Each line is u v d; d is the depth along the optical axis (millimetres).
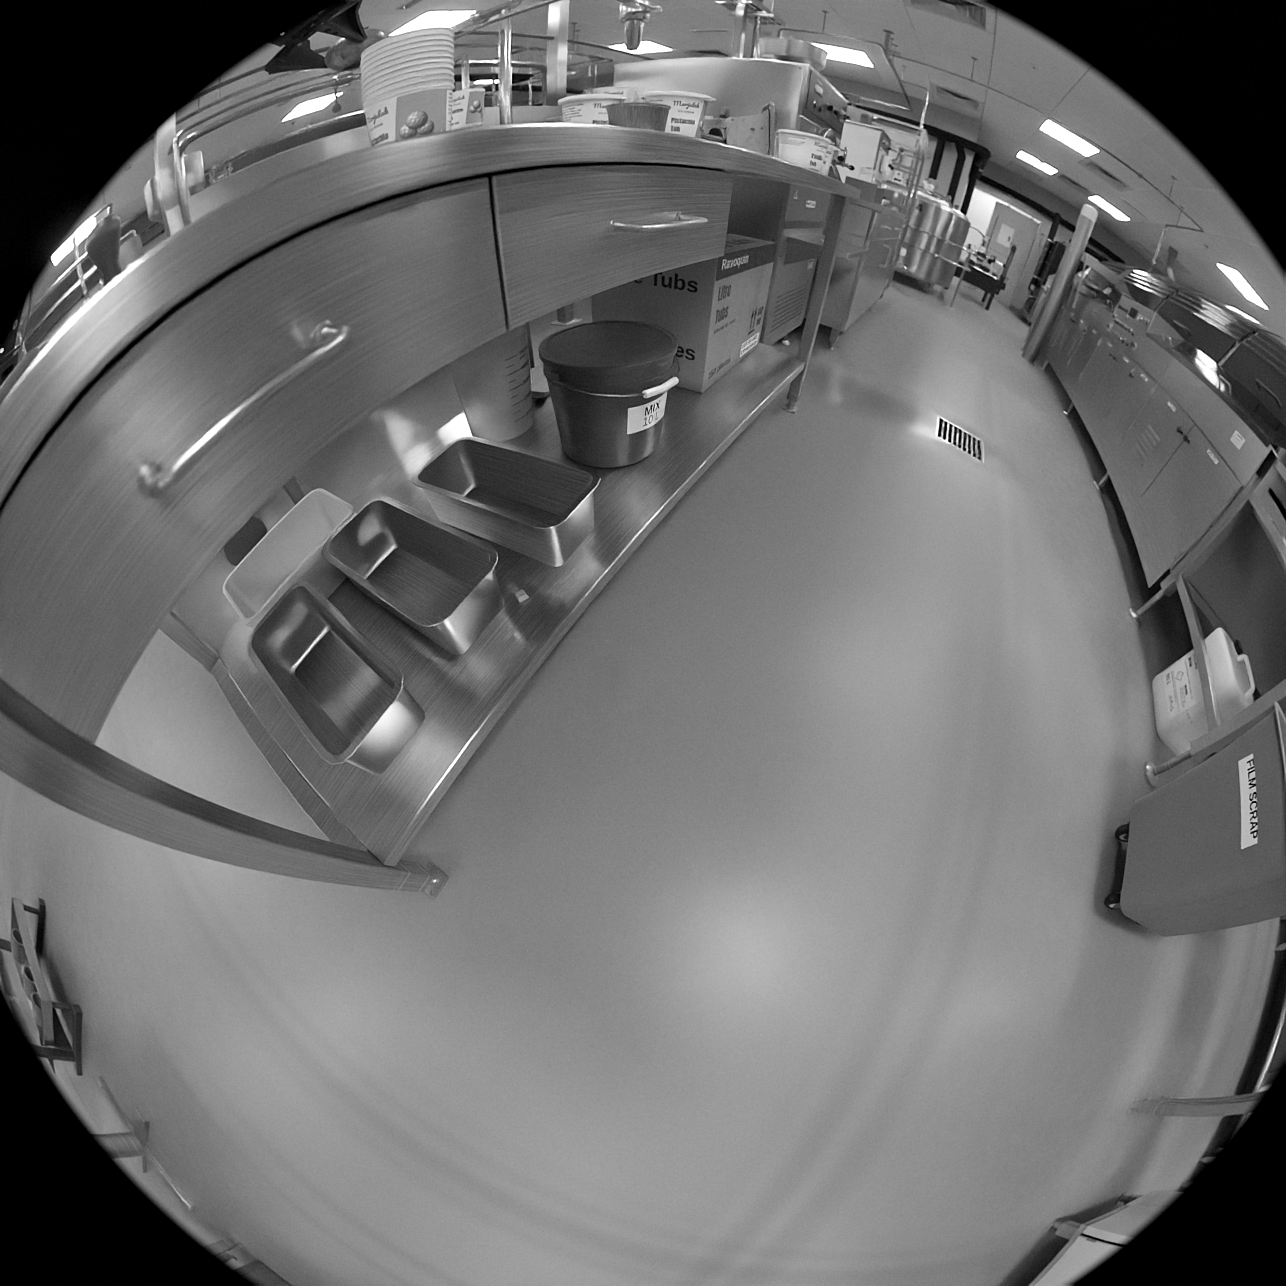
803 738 880
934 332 2431
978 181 3041
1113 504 1575
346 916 650
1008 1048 539
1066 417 2103
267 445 184
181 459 113
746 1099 545
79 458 62
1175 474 880
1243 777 327
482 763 823
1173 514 903
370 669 661
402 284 197
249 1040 451
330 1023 533
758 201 944
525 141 154
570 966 660
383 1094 479
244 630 684
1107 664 1028
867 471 1324
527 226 240
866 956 676
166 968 456
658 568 1064
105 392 60
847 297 1560
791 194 888
